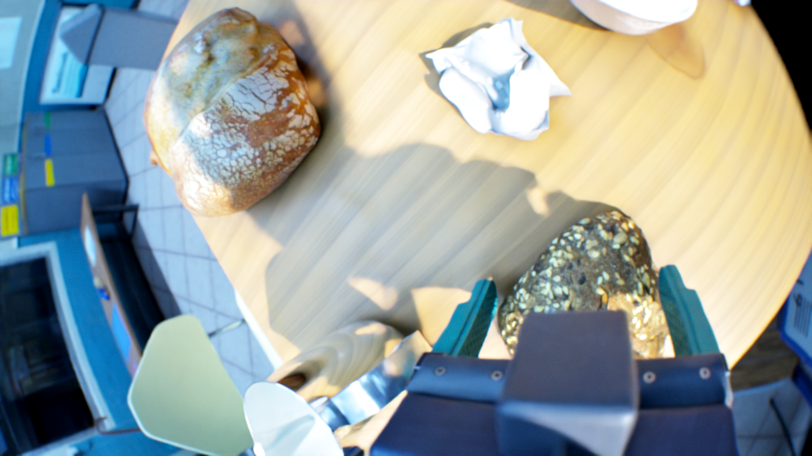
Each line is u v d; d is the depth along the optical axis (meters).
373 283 0.237
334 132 0.230
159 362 0.667
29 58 1.777
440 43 0.164
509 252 0.172
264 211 0.293
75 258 2.080
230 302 1.648
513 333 0.155
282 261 0.291
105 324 1.967
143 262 2.373
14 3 1.096
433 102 0.180
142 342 2.080
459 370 0.099
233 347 1.724
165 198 1.928
